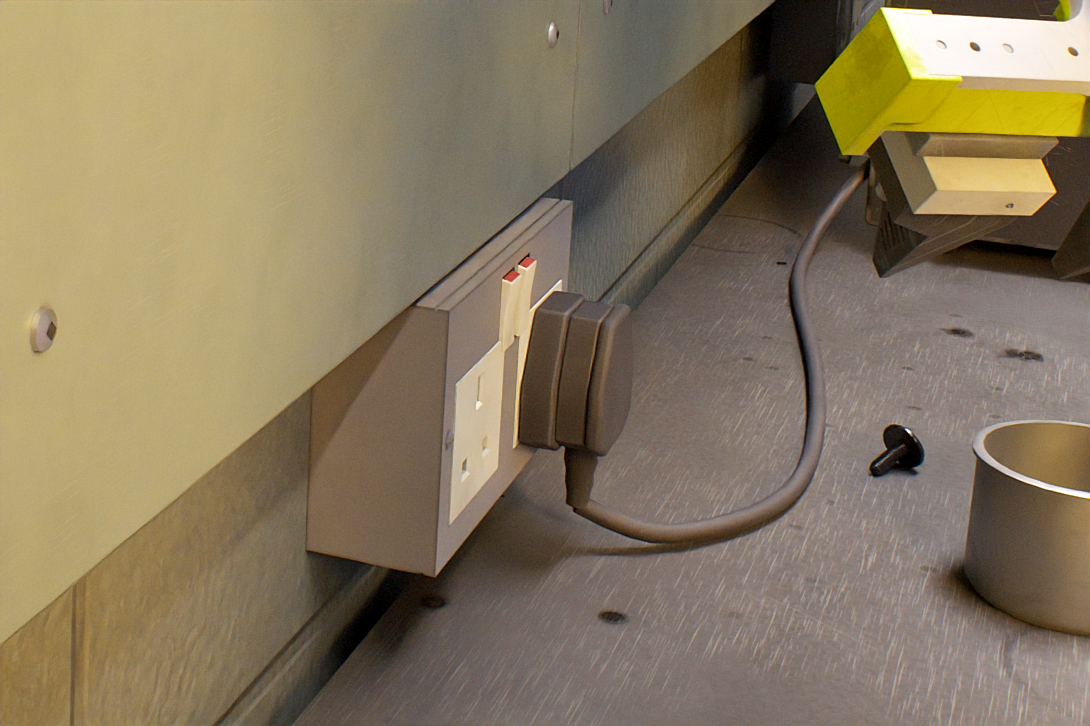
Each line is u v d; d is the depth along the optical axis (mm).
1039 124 516
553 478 796
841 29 1433
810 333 959
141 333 437
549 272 728
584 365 702
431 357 623
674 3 926
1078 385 922
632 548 735
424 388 625
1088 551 672
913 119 499
